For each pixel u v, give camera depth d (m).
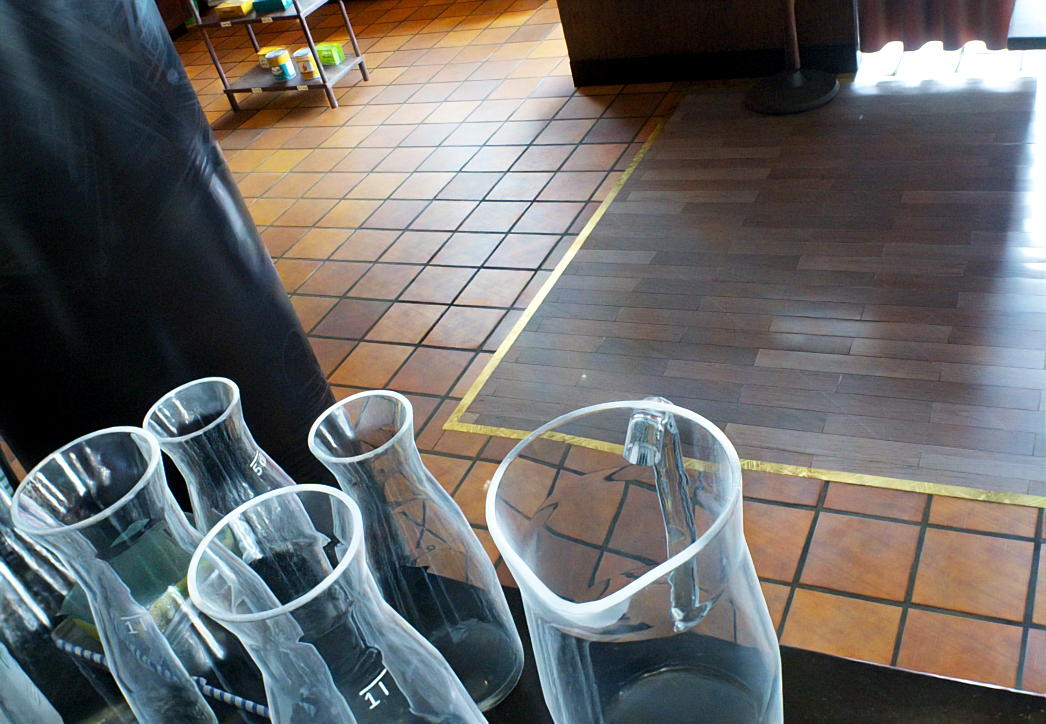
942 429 2.213
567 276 3.070
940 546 1.973
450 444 2.568
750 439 2.328
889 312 2.572
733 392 2.471
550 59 4.535
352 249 3.541
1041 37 1.916
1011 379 2.283
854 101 3.524
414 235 3.517
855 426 2.283
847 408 2.334
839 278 2.736
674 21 3.869
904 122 3.325
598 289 2.973
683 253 3.017
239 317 0.925
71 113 0.766
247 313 0.934
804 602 1.944
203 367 0.903
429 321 3.053
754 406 2.413
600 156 3.660
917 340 2.463
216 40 6.076
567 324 2.868
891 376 2.384
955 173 3.010
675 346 2.669
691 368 2.581
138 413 0.887
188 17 6.287
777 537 2.086
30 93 0.742
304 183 4.094
